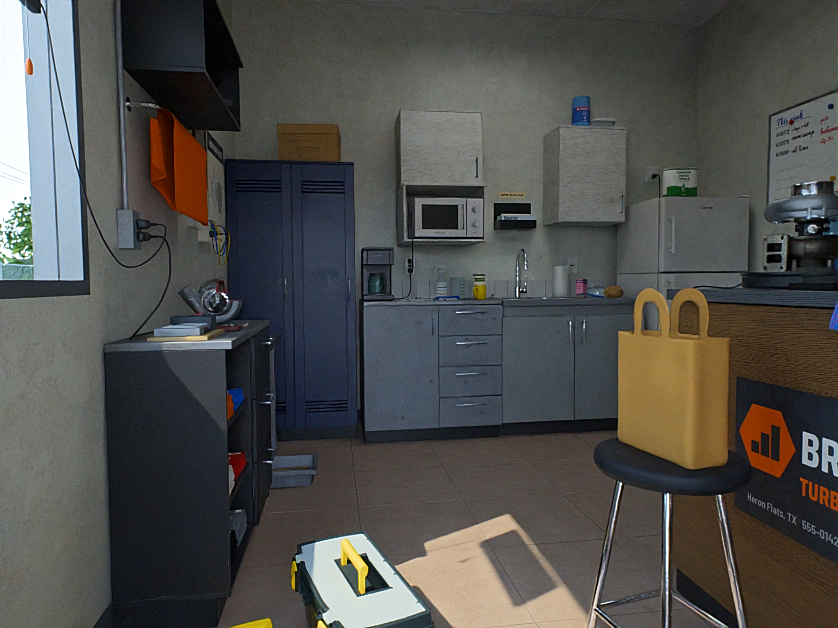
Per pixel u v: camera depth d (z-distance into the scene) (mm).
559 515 2519
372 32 4096
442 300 3715
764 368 1480
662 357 1298
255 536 2334
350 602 1418
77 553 1477
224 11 3672
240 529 2029
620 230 4306
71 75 1505
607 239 4440
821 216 1603
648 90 4430
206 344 1675
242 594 1902
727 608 1639
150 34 1852
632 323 3860
